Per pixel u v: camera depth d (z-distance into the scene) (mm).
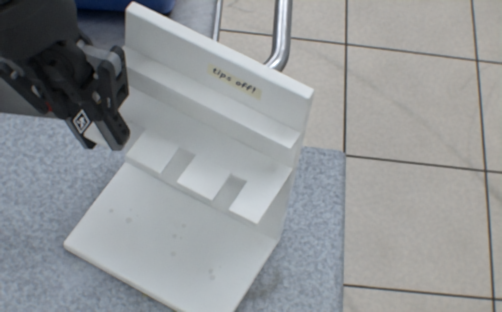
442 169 2217
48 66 850
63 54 844
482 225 2146
